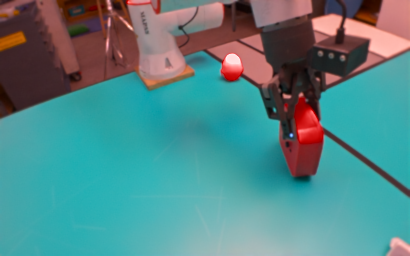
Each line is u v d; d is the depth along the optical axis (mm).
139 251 353
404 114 538
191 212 397
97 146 539
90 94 720
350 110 565
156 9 363
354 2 1908
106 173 476
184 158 490
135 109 638
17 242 368
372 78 668
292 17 294
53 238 374
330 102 595
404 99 582
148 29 630
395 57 762
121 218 398
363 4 2283
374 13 1985
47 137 579
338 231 350
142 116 612
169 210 403
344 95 613
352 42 273
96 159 508
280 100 333
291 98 345
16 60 1571
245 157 479
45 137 579
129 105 655
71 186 456
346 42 275
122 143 540
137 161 494
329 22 1050
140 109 636
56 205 424
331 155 465
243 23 3641
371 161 444
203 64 808
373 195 389
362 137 494
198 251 348
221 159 480
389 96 596
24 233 381
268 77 710
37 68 1677
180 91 689
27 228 389
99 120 614
